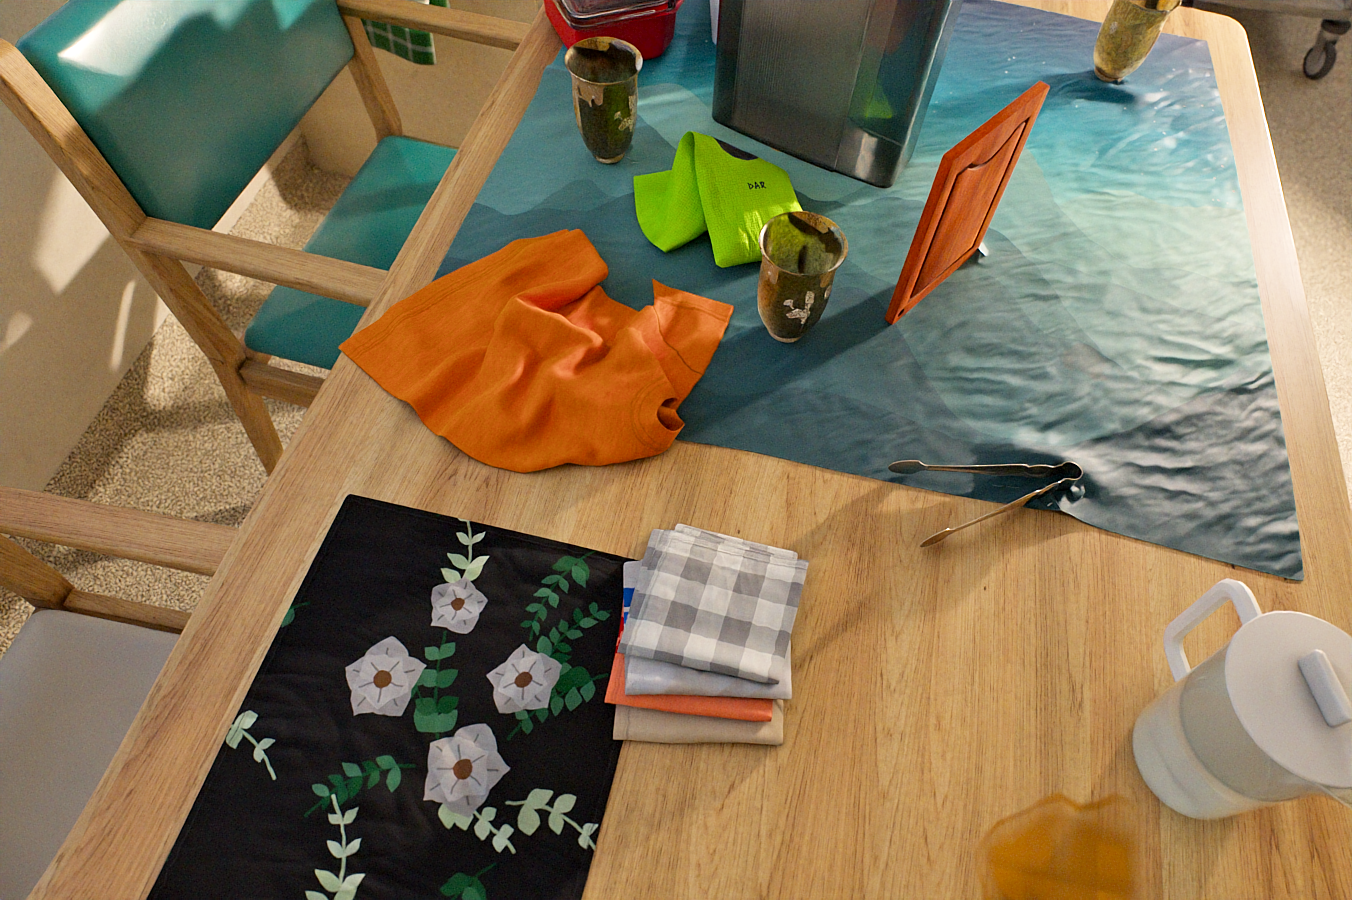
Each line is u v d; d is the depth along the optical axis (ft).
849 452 2.649
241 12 3.623
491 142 3.301
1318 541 2.589
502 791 2.070
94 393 5.010
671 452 2.611
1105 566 2.499
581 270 2.907
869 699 2.247
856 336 2.900
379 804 2.037
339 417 2.602
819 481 2.589
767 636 2.259
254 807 2.013
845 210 3.224
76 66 2.995
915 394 2.785
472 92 5.836
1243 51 3.987
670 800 2.085
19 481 4.611
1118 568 2.498
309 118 6.322
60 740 2.990
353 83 5.982
